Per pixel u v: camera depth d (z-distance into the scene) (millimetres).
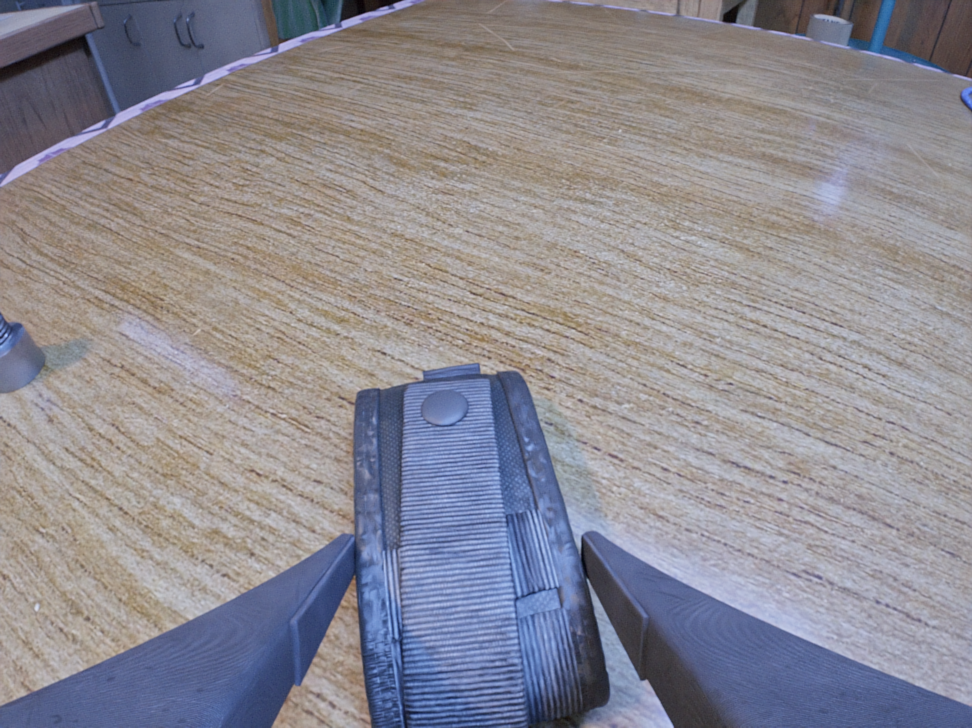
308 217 329
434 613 129
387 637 132
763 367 229
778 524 178
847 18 1308
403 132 414
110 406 225
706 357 234
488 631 125
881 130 418
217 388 231
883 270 277
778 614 157
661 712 140
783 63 544
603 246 295
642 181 347
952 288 265
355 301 269
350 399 224
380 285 277
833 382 221
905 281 270
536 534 148
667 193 335
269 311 266
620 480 193
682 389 222
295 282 282
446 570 134
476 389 178
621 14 696
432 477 155
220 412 221
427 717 120
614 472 196
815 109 446
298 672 95
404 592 132
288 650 93
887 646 146
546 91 471
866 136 407
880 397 215
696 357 234
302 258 297
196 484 197
